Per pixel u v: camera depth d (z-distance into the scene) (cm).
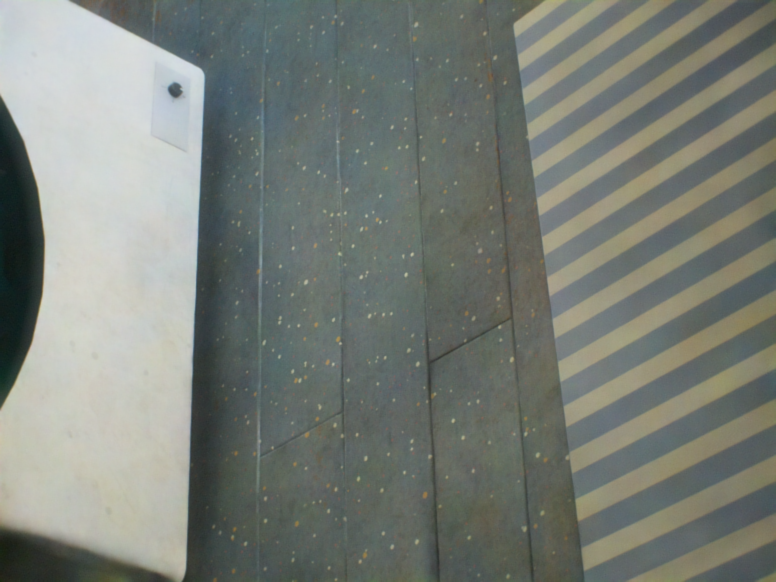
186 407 238.4
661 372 177.5
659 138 190.6
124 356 234.4
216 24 285.5
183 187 257.5
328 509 213.9
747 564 159.7
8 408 216.5
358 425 215.5
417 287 216.4
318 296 232.7
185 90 267.1
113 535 219.5
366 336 221.0
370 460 211.0
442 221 217.4
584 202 196.5
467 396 201.4
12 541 211.1
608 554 173.9
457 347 206.2
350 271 229.0
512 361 197.4
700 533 165.6
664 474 172.0
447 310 210.1
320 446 220.1
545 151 205.3
